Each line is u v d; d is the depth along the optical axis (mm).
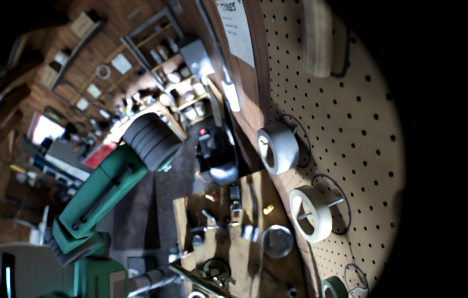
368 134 60
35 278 250
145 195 2242
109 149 2147
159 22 1086
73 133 2092
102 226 2537
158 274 757
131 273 1431
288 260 428
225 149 869
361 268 68
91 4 645
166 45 1375
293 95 167
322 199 140
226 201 691
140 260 1458
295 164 215
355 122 72
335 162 125
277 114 257
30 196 3102
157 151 169
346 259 107
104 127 2298
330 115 107
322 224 129
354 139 81
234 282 421
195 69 810
